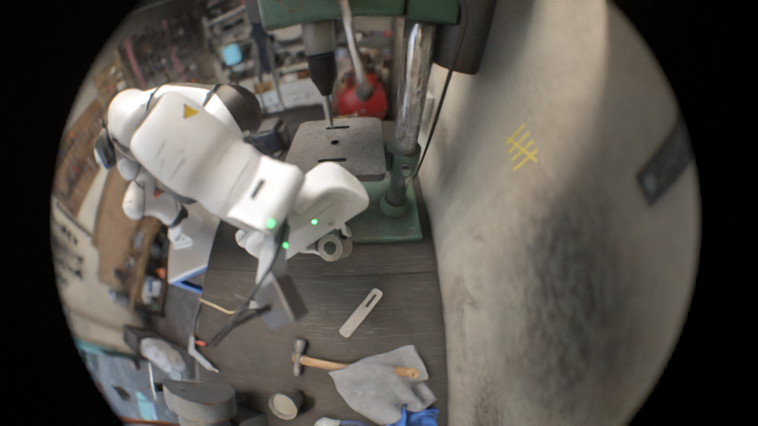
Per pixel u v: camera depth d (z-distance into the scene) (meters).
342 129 0.373
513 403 0.134
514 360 0.168
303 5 0.104
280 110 2.669
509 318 0.202
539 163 0.155
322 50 0.179
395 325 0.427
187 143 0.098
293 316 0.136
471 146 0.306
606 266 0.074
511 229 0.216
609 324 0.056
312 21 0.129
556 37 0.066
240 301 0.435
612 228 0.071
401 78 0.233
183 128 0.091
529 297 0.171
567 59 0.070
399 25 1.508
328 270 0.495
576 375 0.067
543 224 0.157
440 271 0.496
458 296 0.376
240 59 1.586
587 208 0.098
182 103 0.086
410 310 0.446
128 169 0.215
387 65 2.388
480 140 0.273
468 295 0.332
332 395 0.330
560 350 0.102
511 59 0.146
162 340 0.800
